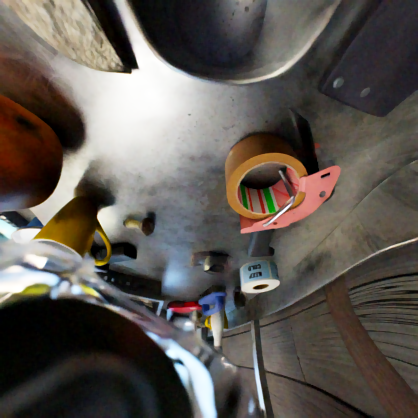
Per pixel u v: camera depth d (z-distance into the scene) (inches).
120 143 8.90
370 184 10.63
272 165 9.95
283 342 21.58
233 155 8.59
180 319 36.93
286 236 14.79
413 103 7.21
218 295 21.31
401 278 11.55
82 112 7.44
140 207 12.34
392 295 11.84
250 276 16.81
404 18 5.30
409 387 11.51
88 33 4.83
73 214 9.90
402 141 8.41
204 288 23.26
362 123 7.70
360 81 6.13
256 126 8.37
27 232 26.85
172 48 3.65
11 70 6.46
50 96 6.90
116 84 6.69
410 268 11.27
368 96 6.49
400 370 11.69
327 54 5.88
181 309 27.99
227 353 38.70
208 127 8.47
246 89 7.09
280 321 23.84
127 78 6.56
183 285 22.56
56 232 8.57
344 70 5.87
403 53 5.77
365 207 11.35
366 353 12.67
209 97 7.41
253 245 12.32
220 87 7.07
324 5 2.60
